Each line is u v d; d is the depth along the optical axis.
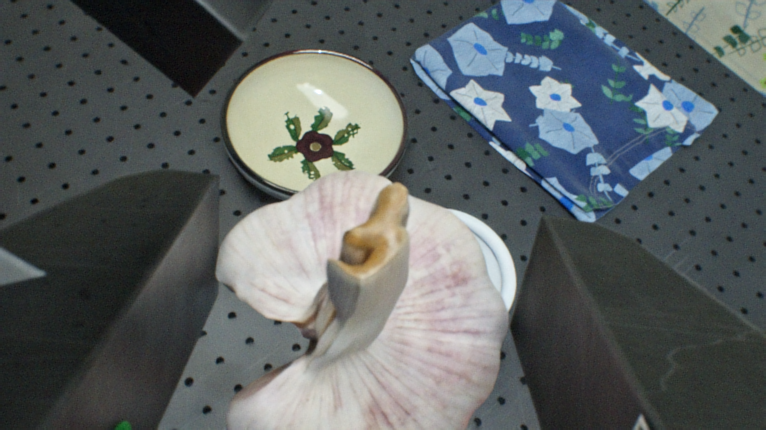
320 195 0.102
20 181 0.485
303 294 0.094
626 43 0.652
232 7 0.090
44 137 0.502
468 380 0.095
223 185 0.501
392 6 0.635
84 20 0.571
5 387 0.053
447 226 0.102
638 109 0.595
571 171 0.539
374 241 0.064
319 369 0.088
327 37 0.601
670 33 0.669
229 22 0.089
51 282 0.067
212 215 0.098
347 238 0.064
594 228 0.100
